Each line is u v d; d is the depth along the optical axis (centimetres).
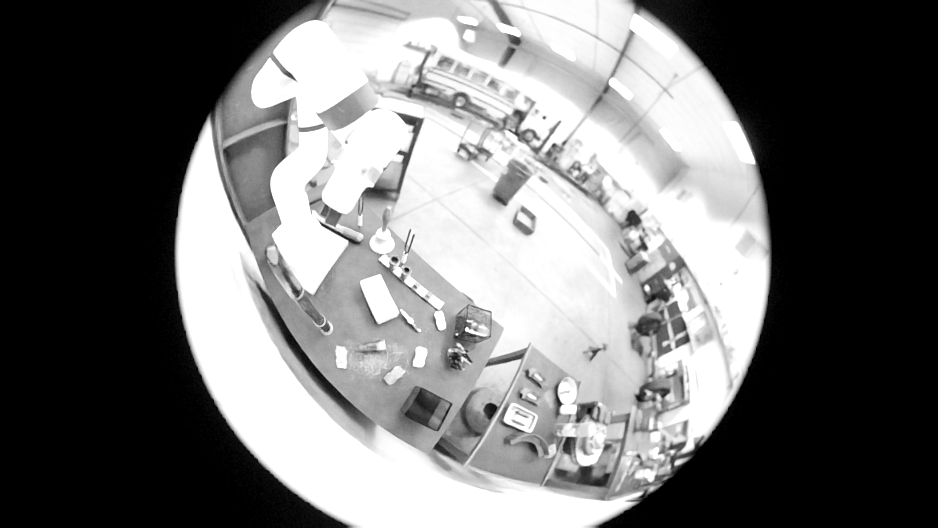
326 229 46.9
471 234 236.2
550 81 820.6
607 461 71.8
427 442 28.4
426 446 27.6
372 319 42.1
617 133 789.7
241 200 36.3
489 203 304.4
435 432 31.0
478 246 228.9
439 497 17.9
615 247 608.6
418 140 342.5
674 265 428.8
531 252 276.5
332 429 22.0
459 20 591.6
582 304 264.1
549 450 46.5
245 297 24.3
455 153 376.3
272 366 19.9
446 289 58.3
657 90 315.4
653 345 248.6
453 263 195.5
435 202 241.5
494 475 35.1
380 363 36.6
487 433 47.4
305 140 24.7
